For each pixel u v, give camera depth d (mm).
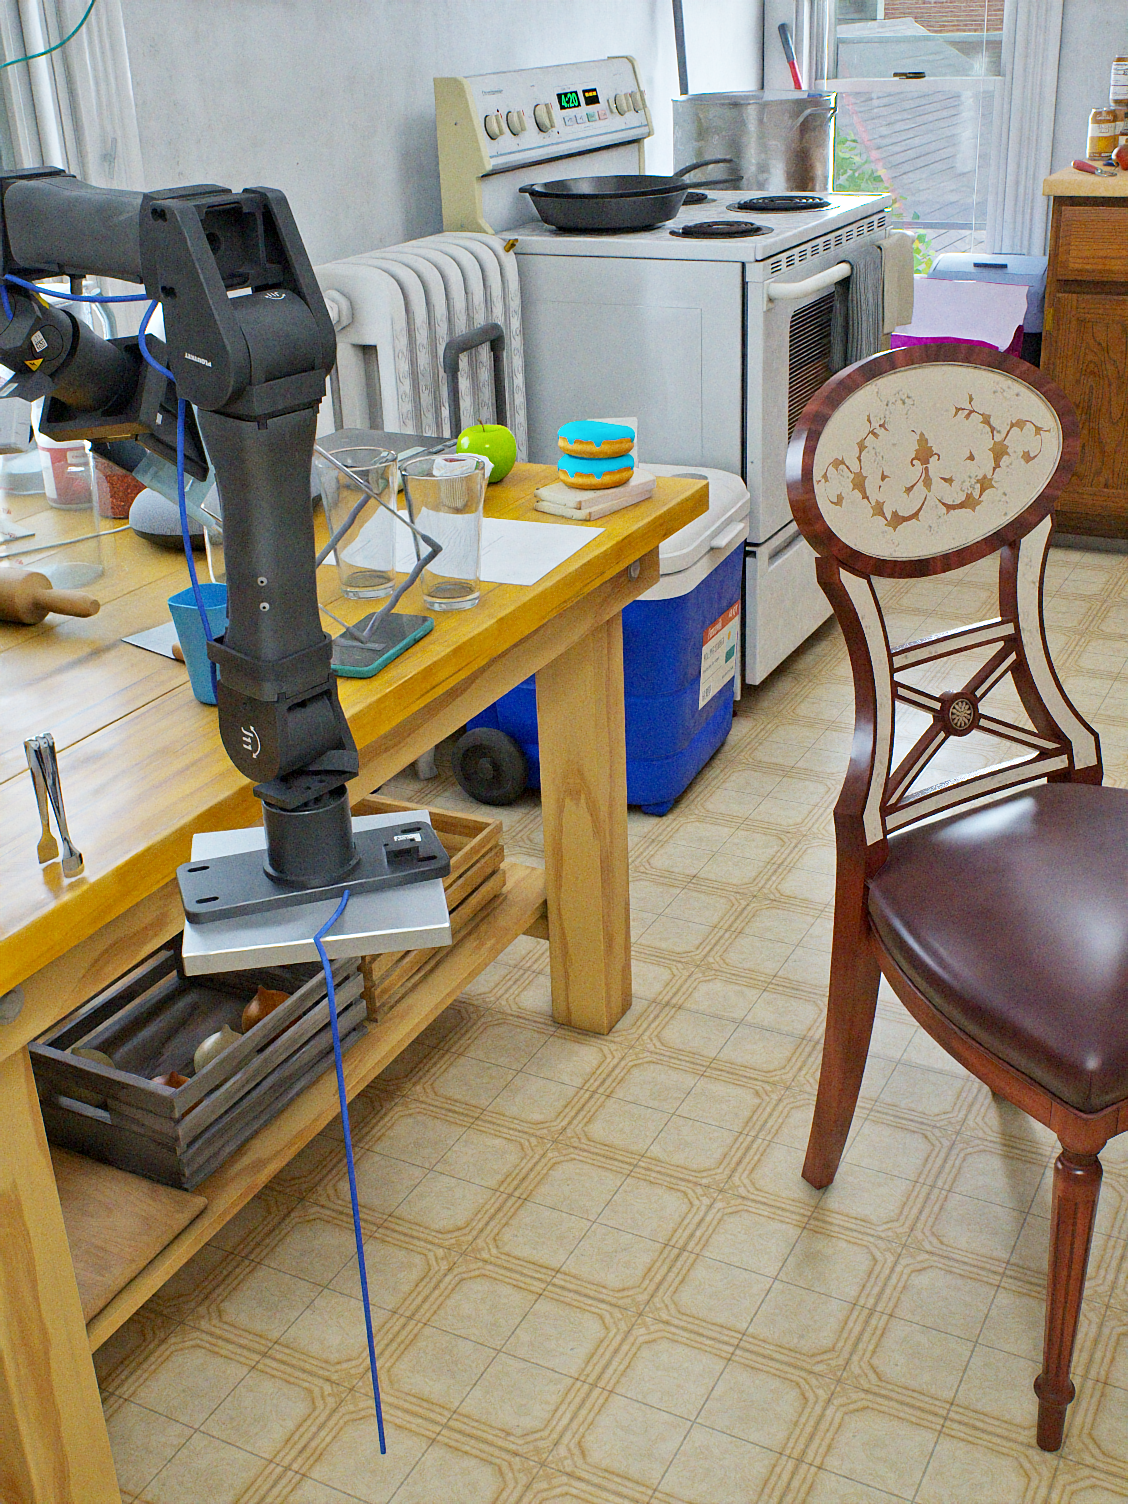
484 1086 2297
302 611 1112
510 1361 1835
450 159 3191
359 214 3150
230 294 2859
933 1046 2341
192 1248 1741
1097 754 1965
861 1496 1655
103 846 1296
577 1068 2327
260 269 1051
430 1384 1810
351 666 1591
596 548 1931
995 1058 1587
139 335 1047
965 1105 2217
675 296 3086
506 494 2152
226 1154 1854
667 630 2841
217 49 2733
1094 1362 1801
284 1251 2011
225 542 1088
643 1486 1676
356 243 3156
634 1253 1984
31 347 1177
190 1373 1838
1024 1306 1880
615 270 3122
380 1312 1911
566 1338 1863
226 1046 1940
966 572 4171
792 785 3113
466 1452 1724
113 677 1621
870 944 1855
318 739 1153
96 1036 2075
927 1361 1812
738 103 3727
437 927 1131
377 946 1130
